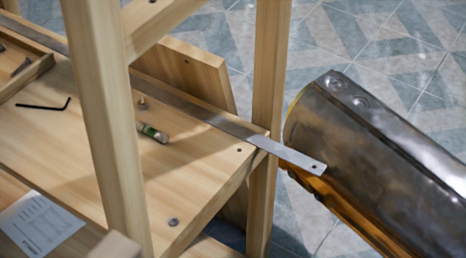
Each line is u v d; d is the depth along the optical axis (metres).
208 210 0.817
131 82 0.958
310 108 1.048
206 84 0.885
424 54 1.803
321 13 1.937
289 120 1.071
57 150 0.857
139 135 0.881
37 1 1.972
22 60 0.985
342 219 1.069
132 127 0.571
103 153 0.573
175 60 0.879
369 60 1.776
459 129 1.583
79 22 0.468
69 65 0.989
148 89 0.947
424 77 1.728
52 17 1.907
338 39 1.843
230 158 0.853
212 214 0.835
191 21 1.895
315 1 1.985
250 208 1.041
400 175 0.961
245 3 1.969
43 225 1.181
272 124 0.886
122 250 0.339
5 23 1.068
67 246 1.149
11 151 0.854
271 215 1.066
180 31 1.858
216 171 0.836
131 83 0.956
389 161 0.974
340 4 1.976
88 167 0.837
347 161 1.012
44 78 0.966
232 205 1.251
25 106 0.916
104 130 0.546
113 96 0.525
